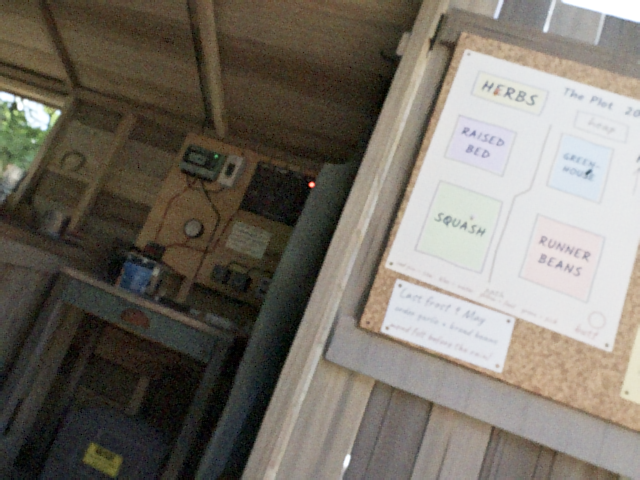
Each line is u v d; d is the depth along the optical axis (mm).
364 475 766
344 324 811
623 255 792
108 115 1903
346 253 883
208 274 1619
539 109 873
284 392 827
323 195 1068
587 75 885
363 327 803
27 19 1751
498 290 793
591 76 883
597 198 821
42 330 1299
